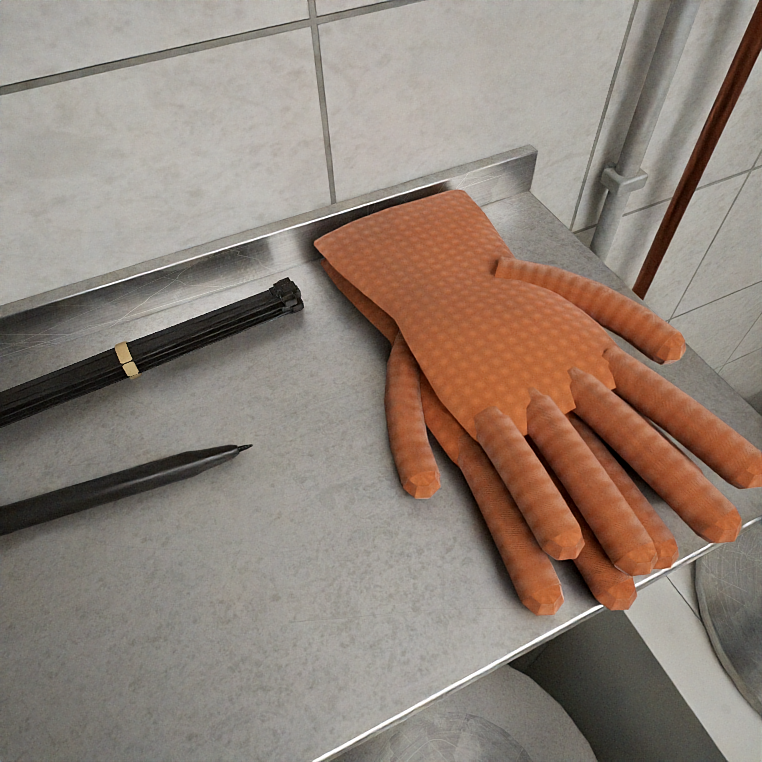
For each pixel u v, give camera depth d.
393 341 0.316
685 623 0.814
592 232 0.495
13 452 0.289
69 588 0.249
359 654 0.231
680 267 0.609
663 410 0.255
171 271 0.327
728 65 0.418
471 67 0.329
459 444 0.268
